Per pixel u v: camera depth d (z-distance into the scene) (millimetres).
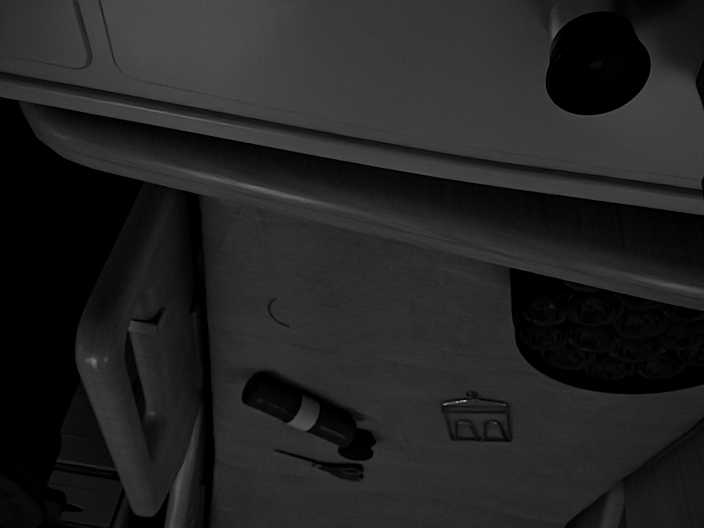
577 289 711
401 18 293
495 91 317
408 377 1099
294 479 1527
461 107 326
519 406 1127
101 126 392
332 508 1585
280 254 882
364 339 1023
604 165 344
